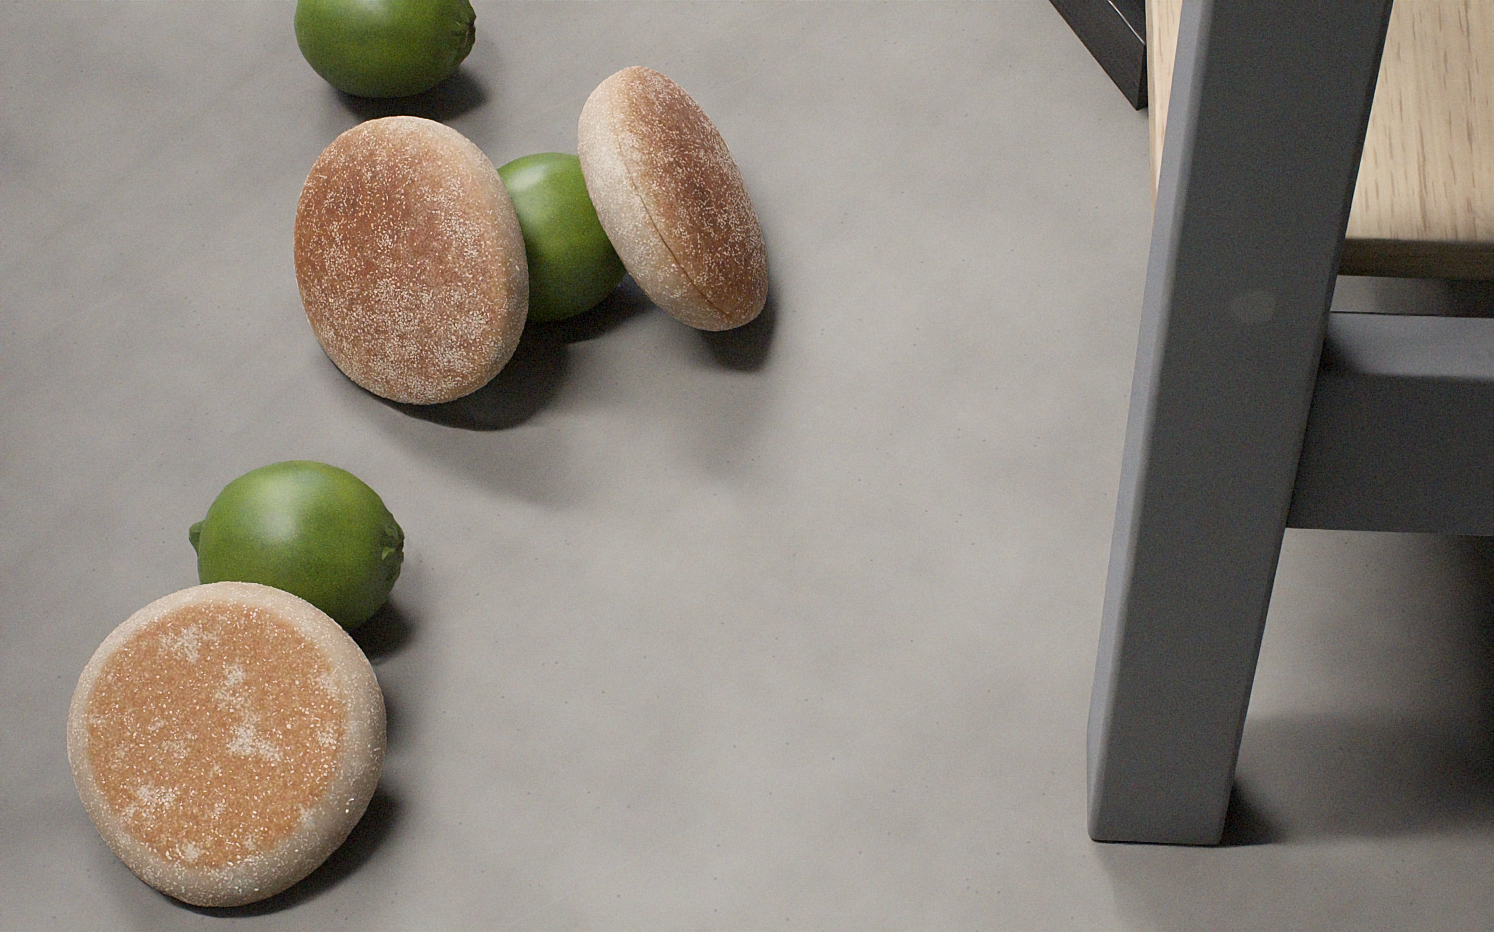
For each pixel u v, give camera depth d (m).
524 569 1.052
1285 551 1.049
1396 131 0.833
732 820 0.986
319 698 0.959
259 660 0.963
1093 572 1.046
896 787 0.993
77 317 1.129
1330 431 0.819
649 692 1.018
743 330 1.118
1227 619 0.874
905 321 1.119
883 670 1.022
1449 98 0.840
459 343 1.057
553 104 1.194
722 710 1.013
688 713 1.013
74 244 1.153
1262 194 0.733
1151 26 0.863
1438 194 0.818
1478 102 0.839
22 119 1.195
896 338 1.114
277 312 1.129
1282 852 0.974
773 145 1.177
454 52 1.170
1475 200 0.816
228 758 0.956
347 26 1.150
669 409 1.095
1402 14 0.862
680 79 1.201
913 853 0.977
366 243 1.067
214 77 1.208
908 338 1.114
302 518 0.992
